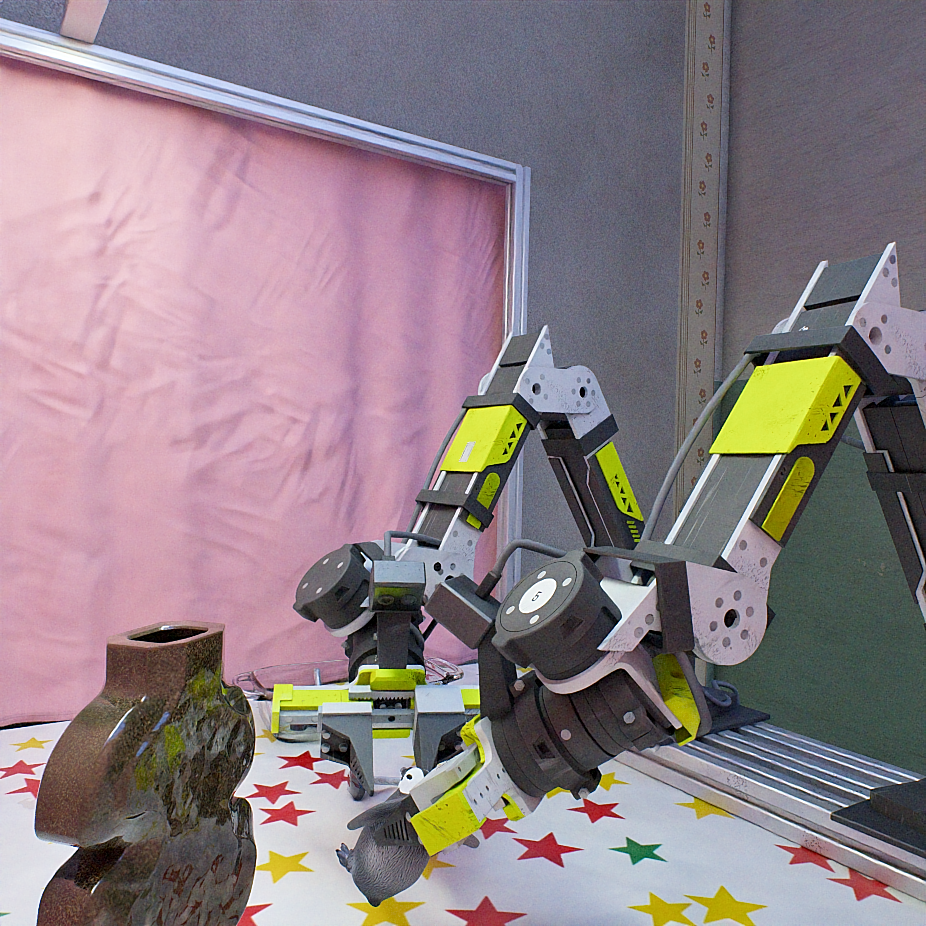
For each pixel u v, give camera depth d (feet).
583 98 5.231
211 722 1.285
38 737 3.002
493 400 2.598
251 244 3.649
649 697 1.481
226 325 3.585
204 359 3.514
